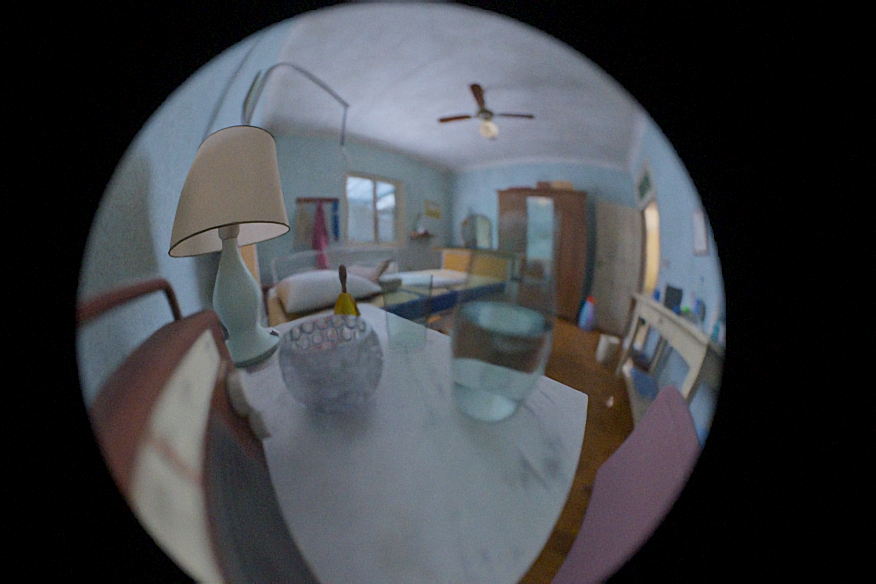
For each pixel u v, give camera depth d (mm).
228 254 184
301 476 93
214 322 85
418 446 125
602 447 448
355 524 67
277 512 52
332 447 122
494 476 93
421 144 2265
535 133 1212
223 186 104
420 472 104
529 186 1981
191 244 161
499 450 112
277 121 1039
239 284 198
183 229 89
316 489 86
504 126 1331
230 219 123
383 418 153
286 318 667
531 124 1058
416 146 2343
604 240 1461
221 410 61
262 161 135
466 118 1084
